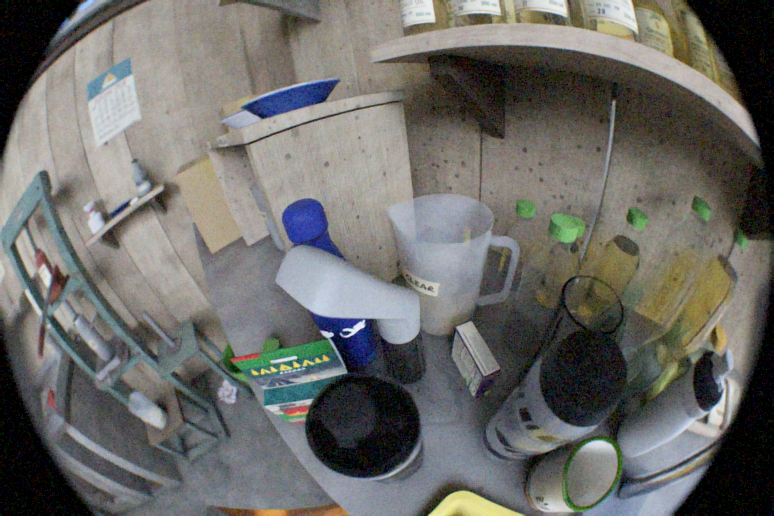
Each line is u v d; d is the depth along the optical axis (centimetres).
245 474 74.6
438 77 23.3
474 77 25.1
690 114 8.9
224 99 89.9
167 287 97.9
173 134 78.1
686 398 5.8
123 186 66.3
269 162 24.4
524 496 15.1
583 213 33.2
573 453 12.4
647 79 8.1
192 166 57.3
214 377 124.1
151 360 72.0
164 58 55.8
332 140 29.1
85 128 37.5
